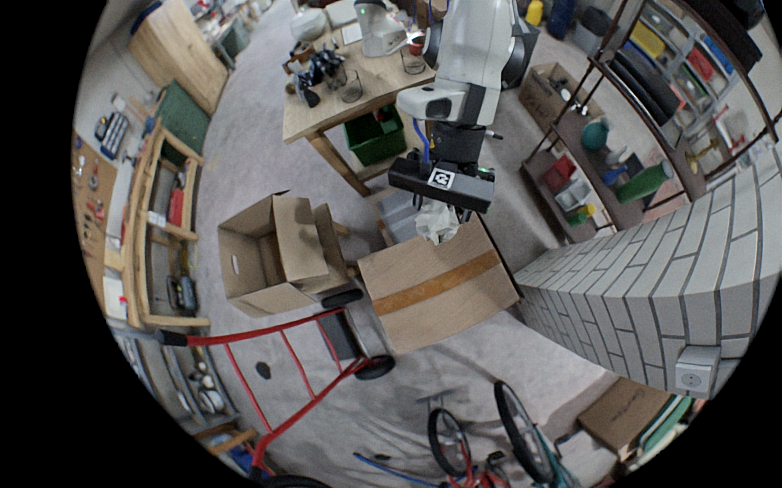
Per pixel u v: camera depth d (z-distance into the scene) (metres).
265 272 0.717
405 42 0.765
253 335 0.325
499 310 0.479
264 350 0.739
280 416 0.422
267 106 1.784
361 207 1.279
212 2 1.833
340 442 0.405
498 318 0.948
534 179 1.213
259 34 3.012
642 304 0.193
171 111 1.014
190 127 1.373
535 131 1.525
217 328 0.707
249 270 0.623
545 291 0.594
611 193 0.719
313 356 0.795
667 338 0.108
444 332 0.455
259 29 3.211
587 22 1.881
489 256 0.554
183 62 1.104
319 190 1.335
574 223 1.014
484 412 0.620
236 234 0.644
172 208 0.870
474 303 0.493
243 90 2.009
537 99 1.441
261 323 0.845
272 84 1.967
